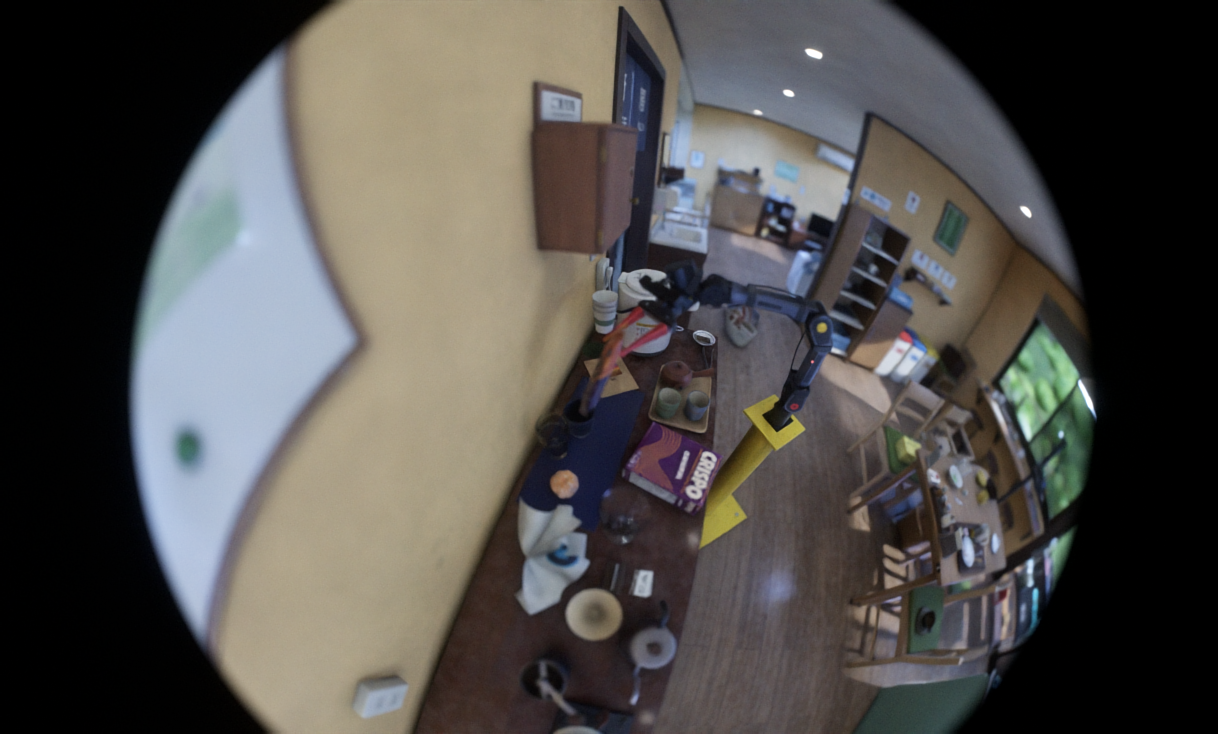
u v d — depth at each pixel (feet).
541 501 2.247
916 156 3.291
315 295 0.509
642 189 5.356
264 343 0.376
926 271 5.633
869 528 4.485
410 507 1.149
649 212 5.735
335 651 0.525
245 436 0.336
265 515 0.396
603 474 2.439
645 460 2.295
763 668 2.987
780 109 7.450
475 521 1.826
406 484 1.113
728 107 10.527
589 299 3.311
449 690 1.139
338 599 0.642
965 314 5.504
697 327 8.660
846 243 6.154
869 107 2.965
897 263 5.196
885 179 4.489
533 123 1.187
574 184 1.422
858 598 3.339
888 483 3.798
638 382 3.159
